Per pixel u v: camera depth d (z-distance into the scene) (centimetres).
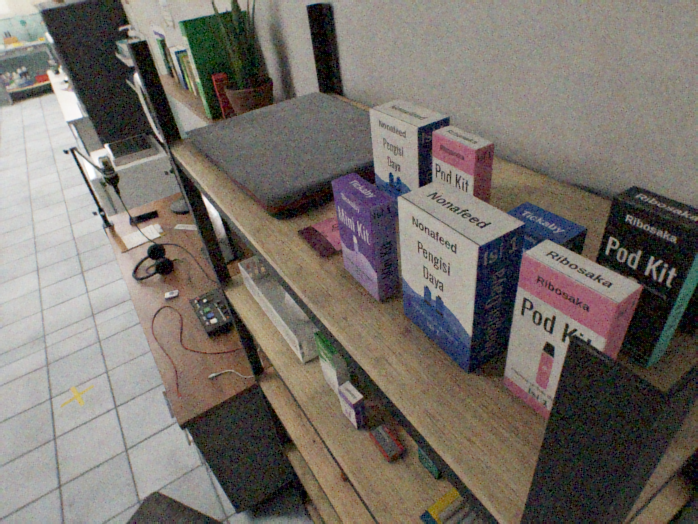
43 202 450.7
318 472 105.9
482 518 31.0
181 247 217.2
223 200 66.0
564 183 59.4
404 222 36.1
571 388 17.3
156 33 234.8
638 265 32.4
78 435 227.3
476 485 29.9
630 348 35.9
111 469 210.4
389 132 50.8
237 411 152.1
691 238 28.4
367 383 40.7
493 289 32.6
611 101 51.0
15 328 299.4
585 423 17.4
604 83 50.8
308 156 68.4
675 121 46.3
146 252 217.8
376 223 39.6
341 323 43.2
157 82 81.9
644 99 48.0
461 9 63.4
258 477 176.2
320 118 80.9
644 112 48.5
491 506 28.9
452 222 31.8
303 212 60.7
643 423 15.0
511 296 34.4
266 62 129.1
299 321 94.9
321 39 95.1
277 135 76.9
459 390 35.8
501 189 59.9
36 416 239.6
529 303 29.2
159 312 181.2
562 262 26.8
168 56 166.6
